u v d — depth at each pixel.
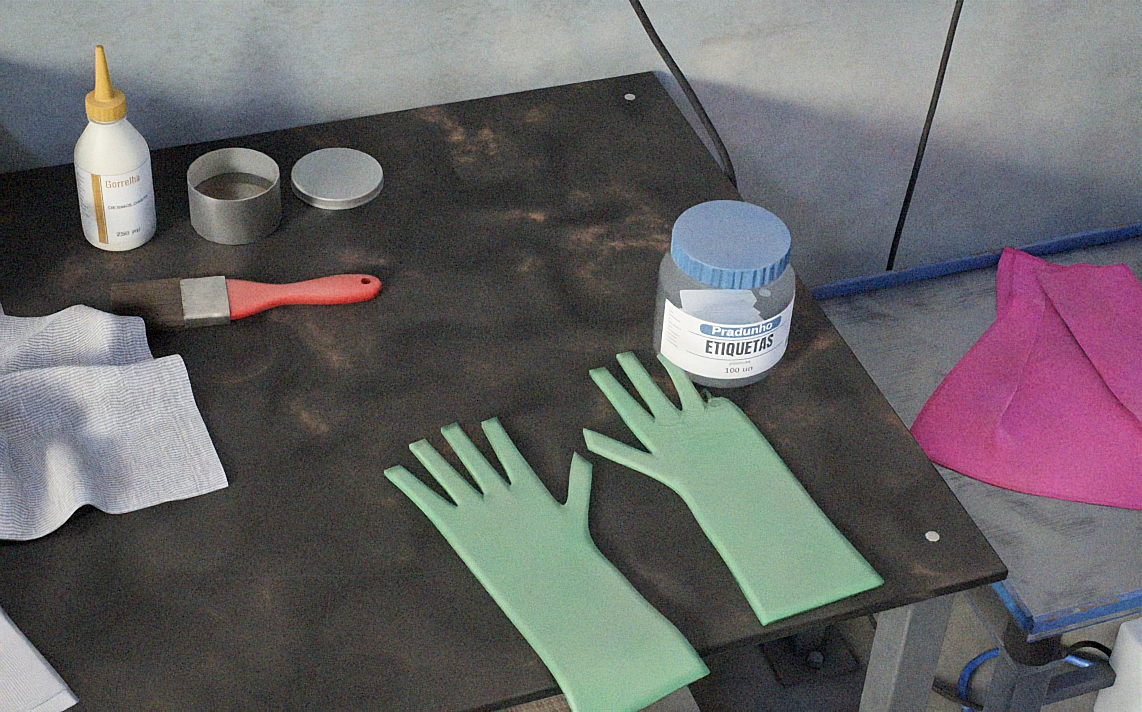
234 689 1.411
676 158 1.934
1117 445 2.077
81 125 1.853
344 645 1.447
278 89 1.906
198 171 1.809
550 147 1.935
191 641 1.441
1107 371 2.153
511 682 1.430
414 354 1.693
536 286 1.772
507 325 1.729
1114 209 2.442
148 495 1.545
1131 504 2.011
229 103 1.896
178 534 1.520
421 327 1.720
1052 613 1.870
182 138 1.901
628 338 1.726
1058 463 2.050
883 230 2.320
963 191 2.328
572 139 1.947
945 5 2.142
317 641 1.448
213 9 1.828
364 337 1.706
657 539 1.546
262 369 1.667
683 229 1.646
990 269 2.292
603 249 1.818
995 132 2.286
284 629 1.455
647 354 1.711
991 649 2.549
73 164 1.867
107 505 1.529
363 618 1.468
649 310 1.756
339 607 1.474
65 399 1.594
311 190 1.842
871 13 2.112
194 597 1.473
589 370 1.684
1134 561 1.953
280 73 1.896
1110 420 2.106
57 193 1.832
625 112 1.988
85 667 1.417
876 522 1.575
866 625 2.567
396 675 1.429
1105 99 2.318
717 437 1.630
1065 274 2.286
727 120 2.132
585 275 1.788
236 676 1.419
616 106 1.995
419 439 1.615
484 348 1.704
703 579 1.517
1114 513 2.002
